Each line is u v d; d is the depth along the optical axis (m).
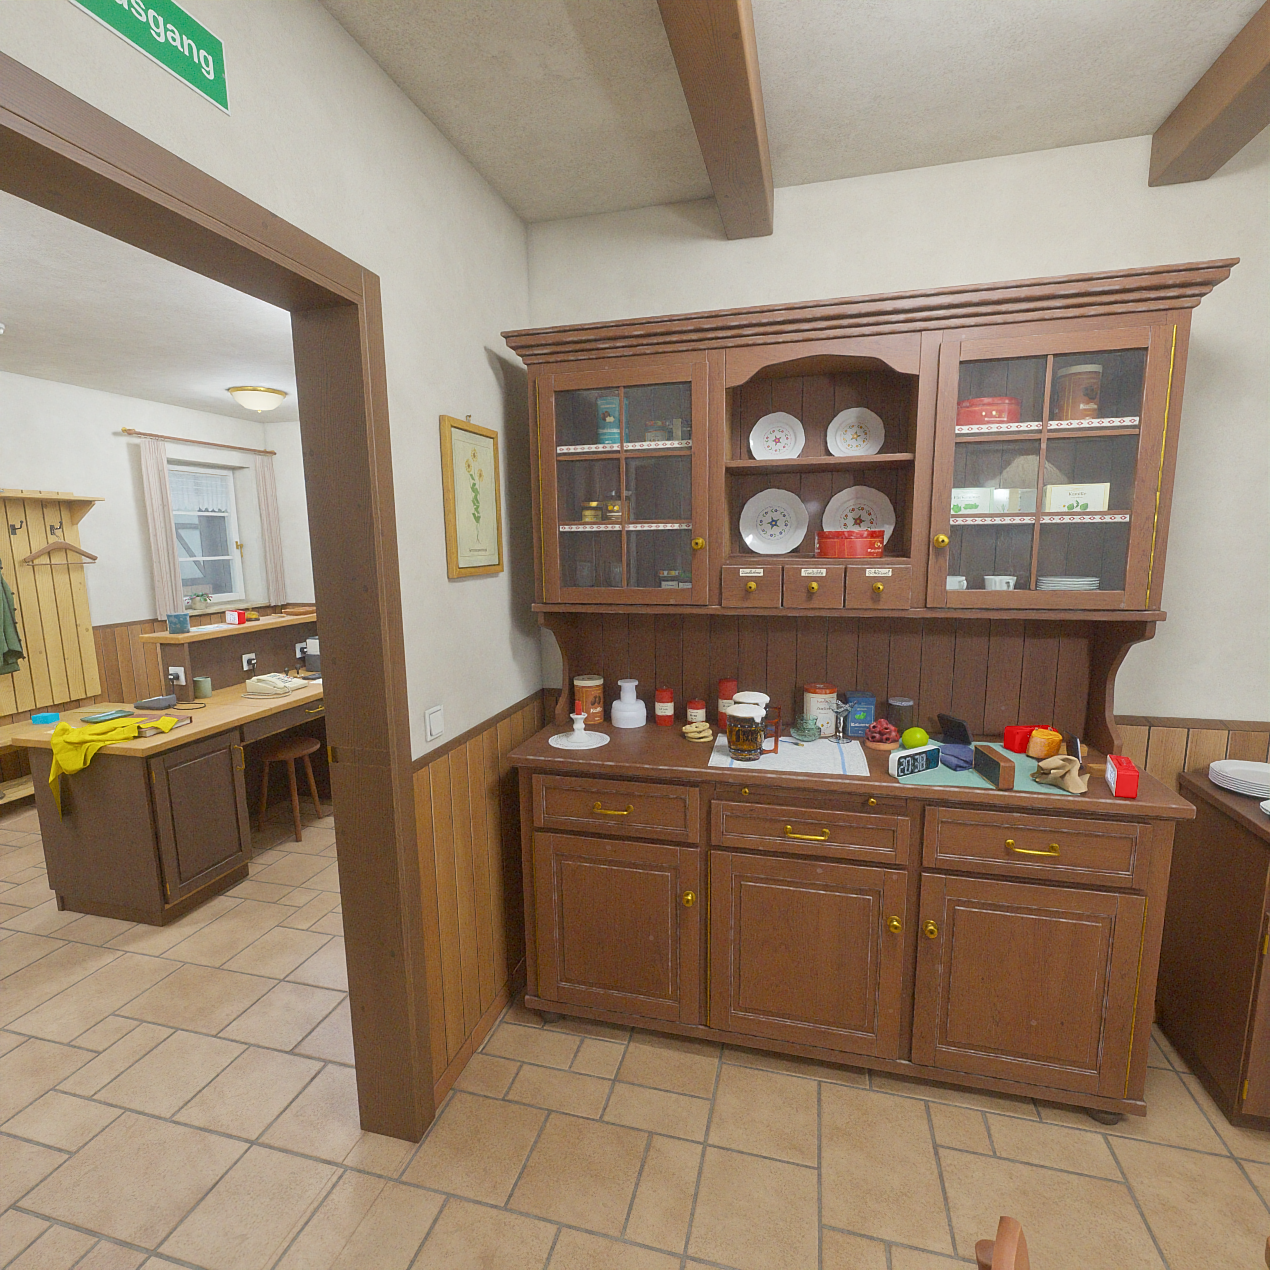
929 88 1.586
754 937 1.870
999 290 1.595
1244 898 1.683
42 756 2.717
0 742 3.715
